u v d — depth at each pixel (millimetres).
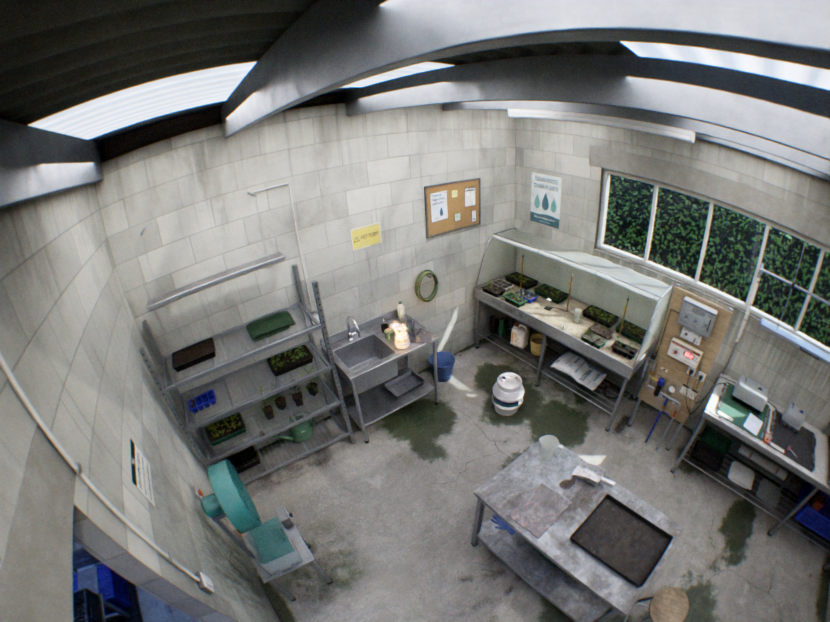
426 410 3805
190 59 780
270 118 2253
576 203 3526
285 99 900
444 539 2502
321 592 2077
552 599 1758
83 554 1789
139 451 1303
